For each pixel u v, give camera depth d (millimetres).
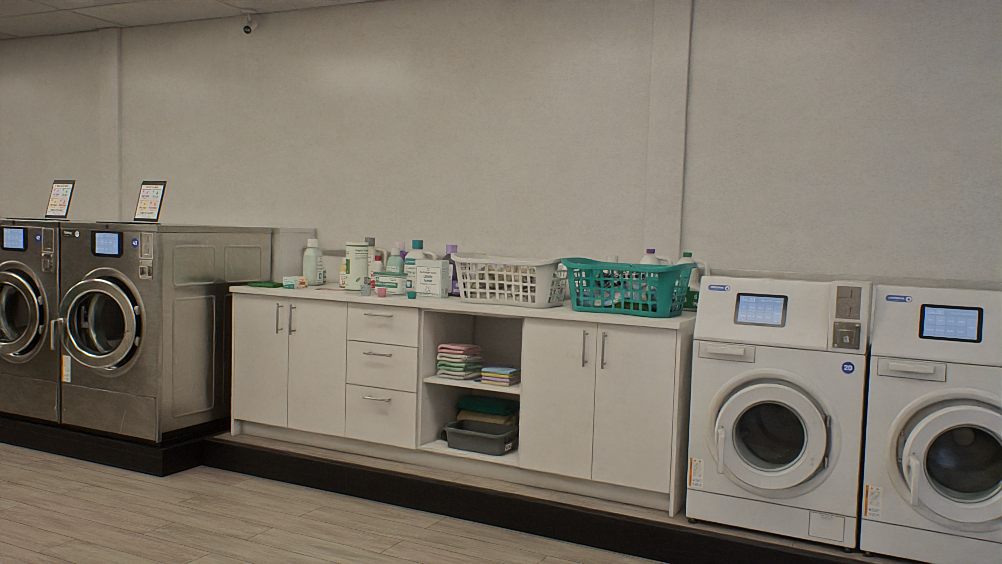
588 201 4820
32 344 5195
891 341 3383
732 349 3620
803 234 4306
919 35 4032
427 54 5253
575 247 4870
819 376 3495
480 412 4690
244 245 5191
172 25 6213
